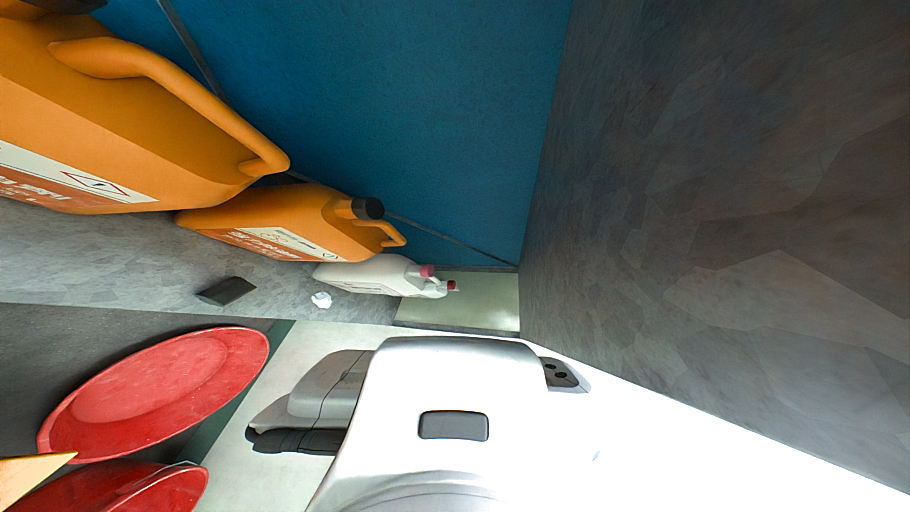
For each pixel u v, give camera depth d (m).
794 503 0.488
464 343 0.084
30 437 0.530
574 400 0.120
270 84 0.281
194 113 0.155
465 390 0.071
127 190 0.159
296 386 0.130
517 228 0.603
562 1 0.188
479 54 0.230
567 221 0.188
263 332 1.038
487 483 0.058
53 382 0.556
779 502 0.492
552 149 0.256
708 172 0.057
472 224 0.605
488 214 0.545
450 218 0.583
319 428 0.109
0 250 0.197
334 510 0.056
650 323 0.079
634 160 0.090
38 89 0.103
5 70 0.096
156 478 0.545
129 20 0.230
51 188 0.168
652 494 0.531
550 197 0.264
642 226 0.084
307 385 0.130
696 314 0.060
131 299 0.267
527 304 0.518
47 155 0.127
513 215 0.538
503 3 0.193
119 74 0.114
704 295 0.058
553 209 0.246
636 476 0.554
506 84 0.255
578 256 0.158
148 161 0.141
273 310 0.430
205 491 0.689
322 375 0.142
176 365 0.762
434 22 0.209
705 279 0.057
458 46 0.225
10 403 0.508
